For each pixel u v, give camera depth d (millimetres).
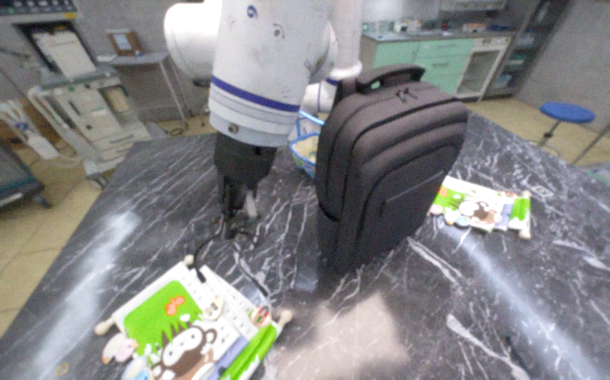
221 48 203
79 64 1679
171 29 312
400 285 571
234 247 659
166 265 619
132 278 593
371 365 452
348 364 454
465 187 820
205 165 962
